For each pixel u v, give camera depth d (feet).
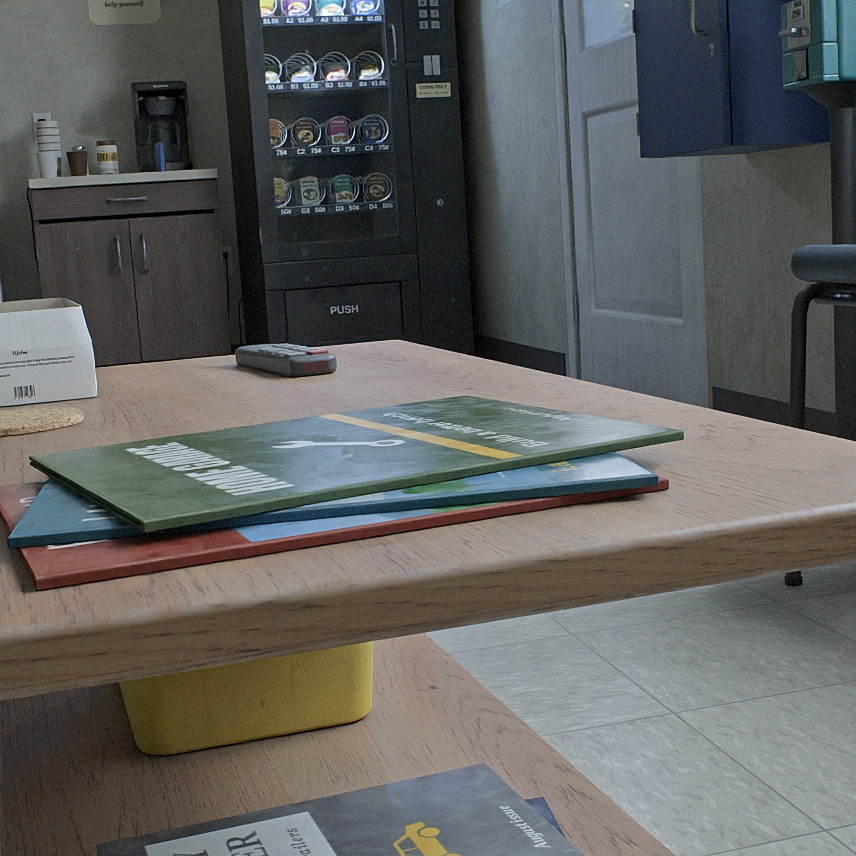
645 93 9.383
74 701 3.721
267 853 2.626
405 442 2.130
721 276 10.349
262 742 3.337
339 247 15.668
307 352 3.700
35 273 17.004
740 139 8.365
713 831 3.768
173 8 17.015
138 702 3.244
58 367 3.413
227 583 1.526
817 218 8.922
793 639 5.380
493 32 15.061
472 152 16.307
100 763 3.263
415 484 1.850
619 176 12.218
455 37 15.701
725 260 10.258
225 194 17.516
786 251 9.360
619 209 12.297
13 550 1.761
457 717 3.424
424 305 16.042
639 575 1.625
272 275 15.500
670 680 5.009
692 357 11.110
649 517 1.718
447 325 16.153
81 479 1.982
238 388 3.460
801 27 7.213
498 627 5.802
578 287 13.474
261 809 2.946
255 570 1.577
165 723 3.250
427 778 2.939
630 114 11.864
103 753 3.326
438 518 1.738
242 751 3.287
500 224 15.538
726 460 2.066
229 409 3.054
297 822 2.758
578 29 12.783
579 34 12.786
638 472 1.848
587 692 4.942
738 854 3.622
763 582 6.219
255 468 1.981
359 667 3.394
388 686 3.689
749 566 1.674
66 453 2.241
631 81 11.712
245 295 17.337
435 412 2.444
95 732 3.474
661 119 9.177
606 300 12.850
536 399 2.891
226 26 16.508
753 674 5.011
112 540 1.707
